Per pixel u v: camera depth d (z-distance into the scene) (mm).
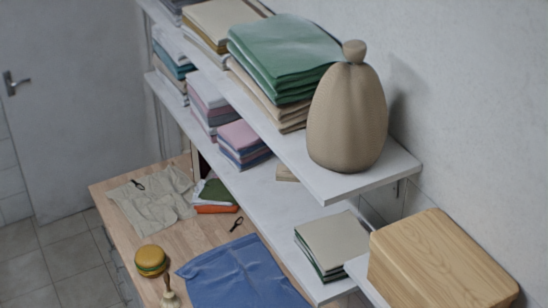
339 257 1774
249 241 2582
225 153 2176
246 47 1691
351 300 2251
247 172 2141
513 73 1217
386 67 1604
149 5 2313
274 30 1744
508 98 1255
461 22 1299
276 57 1624
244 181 2106
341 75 1456
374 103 1489
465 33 1301
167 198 2753
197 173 2818
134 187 2830
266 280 2427
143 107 3827
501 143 1320
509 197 1353
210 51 1947
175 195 2763
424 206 1661
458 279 1405
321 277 1759
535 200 1282
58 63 3346
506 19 1181
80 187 3912
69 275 3621
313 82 1633
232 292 2380
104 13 3322
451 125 1451
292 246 1888
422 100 1518
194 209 2721
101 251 3767
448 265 1436
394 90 1607
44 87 3382
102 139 3798
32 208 3966
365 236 1836
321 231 1849
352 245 1809
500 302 1363
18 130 3443
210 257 2514
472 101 1358
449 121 1453
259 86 1689
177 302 2328
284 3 1969
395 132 1668
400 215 1782
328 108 1470
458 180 1496
